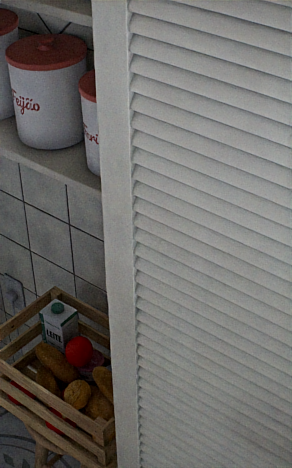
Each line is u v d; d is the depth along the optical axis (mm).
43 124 1400
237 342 1013
